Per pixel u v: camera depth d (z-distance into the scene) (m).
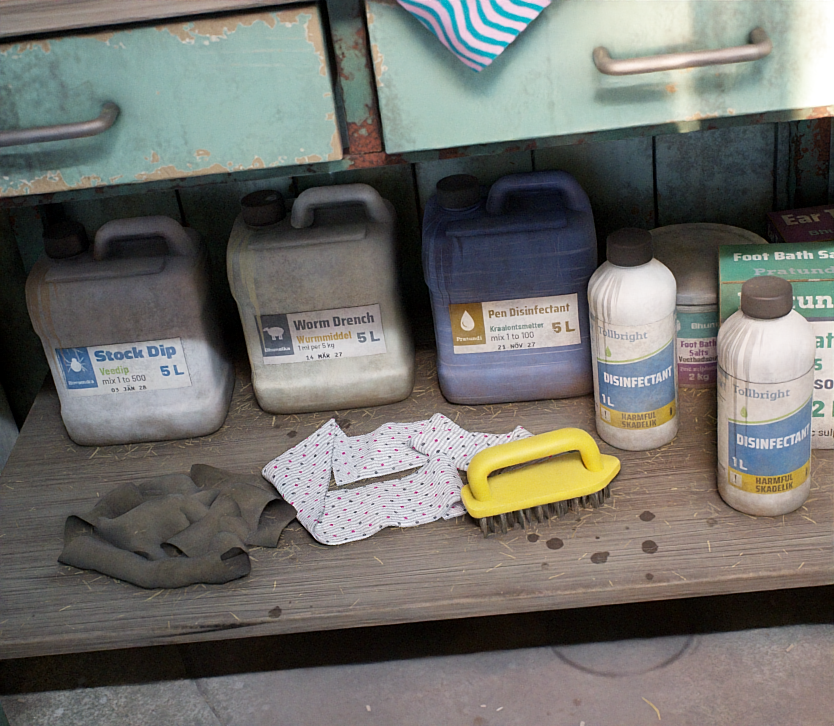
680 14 0.921
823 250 1.309
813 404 1.335
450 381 1.487
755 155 1.631
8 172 0.983
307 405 1.522
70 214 1.671
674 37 0.930
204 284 1.474
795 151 1.577
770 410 1.214
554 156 1.631
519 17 0.892
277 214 1.457
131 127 0.964
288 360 1.492
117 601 1.290
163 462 1.487
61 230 1.455
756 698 1.402
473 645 1.520
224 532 1.338
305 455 1.441
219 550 1.321
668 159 1.633
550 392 1.486
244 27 0.926
